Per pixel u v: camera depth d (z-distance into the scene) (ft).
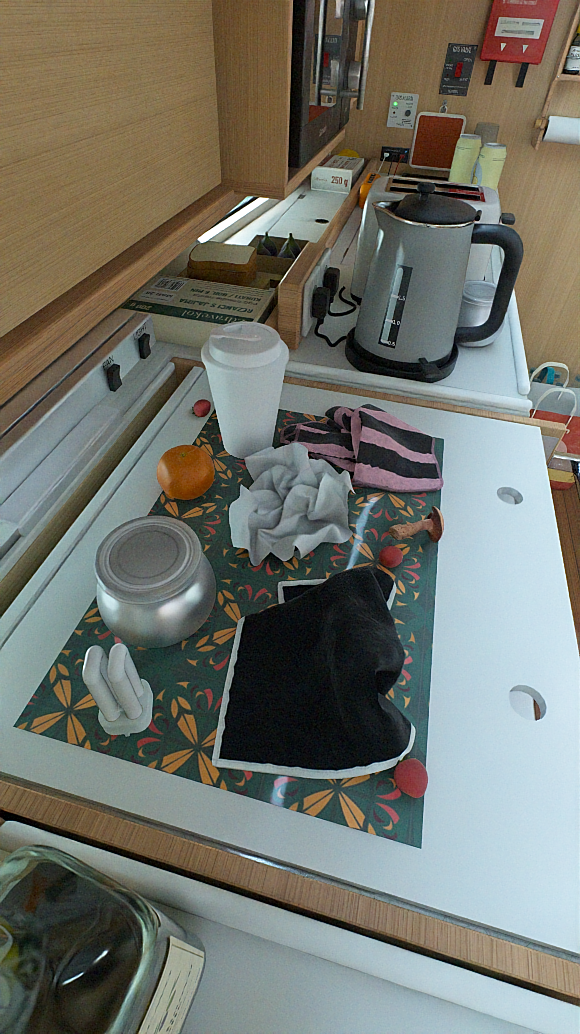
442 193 2.738
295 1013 0.921
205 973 0.954
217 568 1.626
